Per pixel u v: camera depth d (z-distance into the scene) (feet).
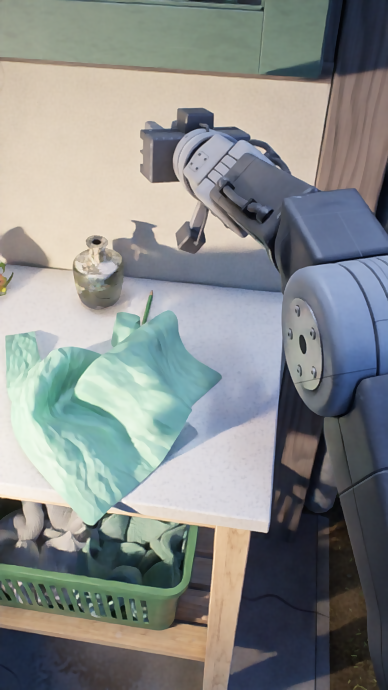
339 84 3.004
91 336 3.583
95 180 3.556
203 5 2.648
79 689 4.906
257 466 2.988
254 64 2.763
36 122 3.376
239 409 3.224
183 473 2.959
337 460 1.316
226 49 2.739
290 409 4.561
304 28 2.636
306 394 1.326
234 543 3.141
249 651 5.107
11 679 4.954
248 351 3.507
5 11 2.774
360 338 1.157
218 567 3.324
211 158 2.018
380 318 1.167
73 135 3.393
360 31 2.837
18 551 4.411
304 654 5.093
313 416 4.573
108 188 3.578
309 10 2.588
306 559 5.649
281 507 5.393
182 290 3.861
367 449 1.170
